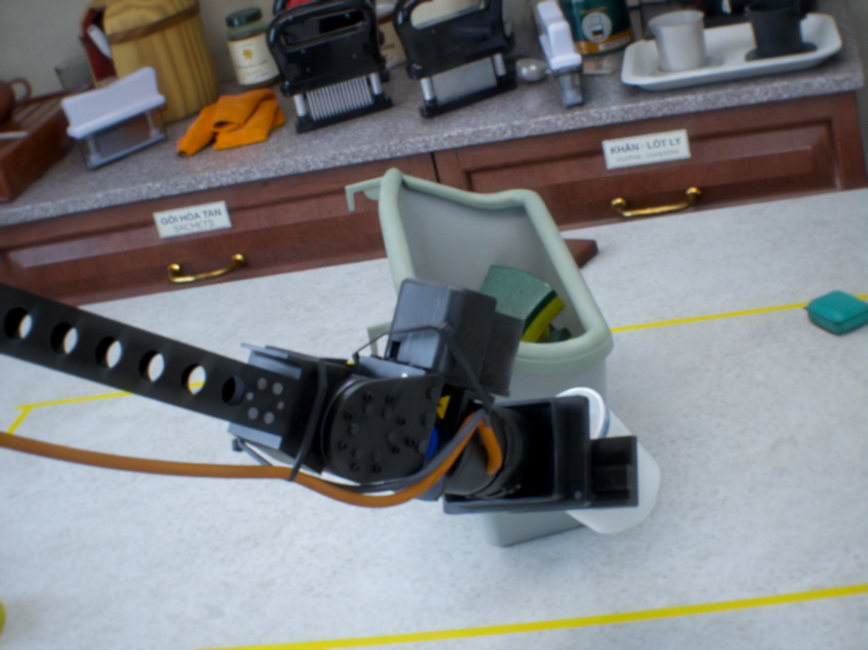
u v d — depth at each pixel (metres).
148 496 1.504
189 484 1.508
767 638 1.086
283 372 0.853
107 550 1.423
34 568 1.421
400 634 1.199
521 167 2.001
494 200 1.488
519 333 0.939
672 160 1.954
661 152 1.948
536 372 1.155
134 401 1.719
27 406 1.776
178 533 1.423
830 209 1.766
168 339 0.781
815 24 2.016
